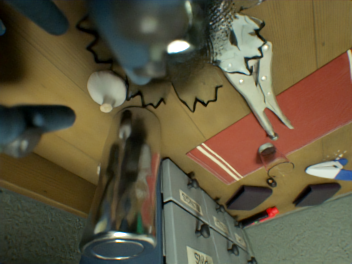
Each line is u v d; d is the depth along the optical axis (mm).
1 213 256
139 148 201
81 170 362
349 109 325
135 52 52
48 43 210
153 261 217
